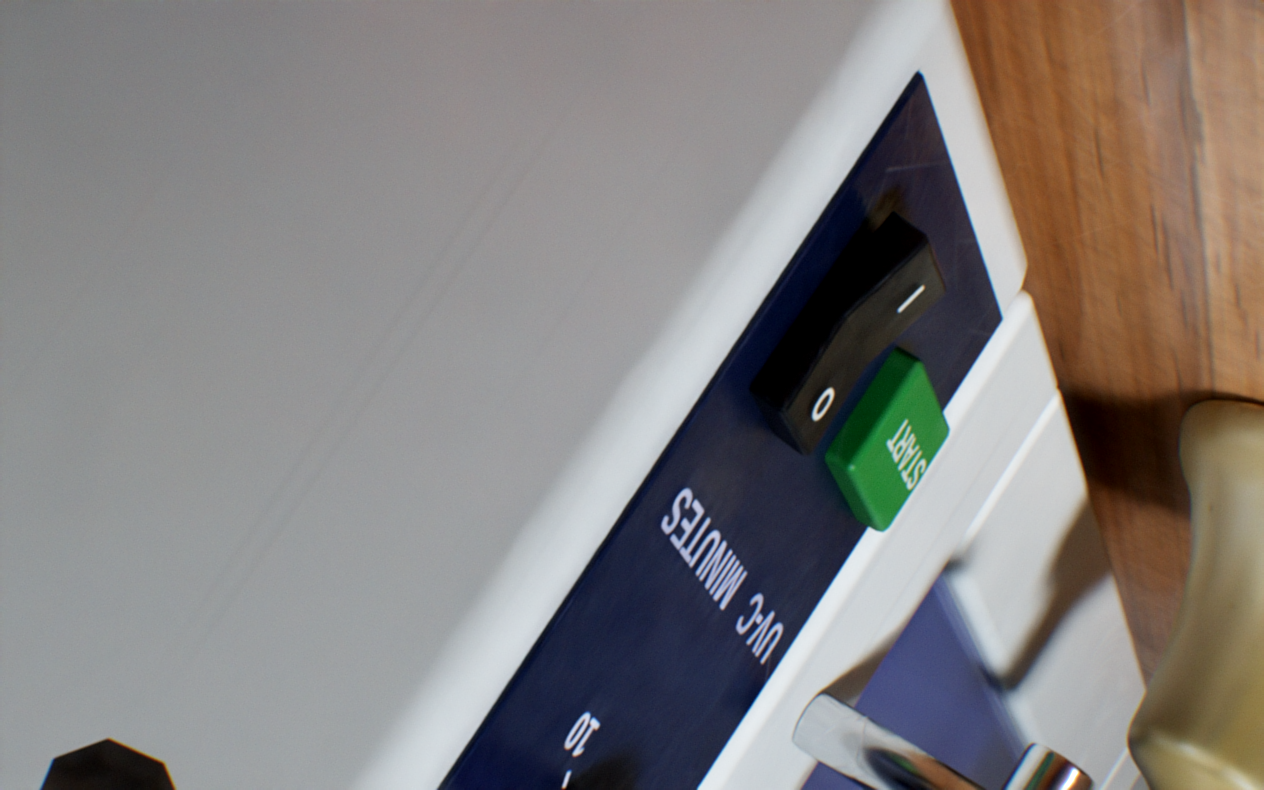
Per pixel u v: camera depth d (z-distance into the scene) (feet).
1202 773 1.529
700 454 1.155
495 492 1.113
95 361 1.174
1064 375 1.732
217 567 1.130
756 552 1.263
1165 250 1.429
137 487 1.150
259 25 1.209
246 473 1.141
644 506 1.133
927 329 1.309
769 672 1.355
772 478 1.235
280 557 1.125
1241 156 1.262
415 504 1.119
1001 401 1.467
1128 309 1.547
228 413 1.152
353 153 1.178
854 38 1.143
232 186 1.186
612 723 1.217
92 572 1.142
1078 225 1.476
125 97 1.213
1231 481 1.565
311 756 1.095
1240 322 1.455
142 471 1.152
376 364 1.144
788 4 1.154
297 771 1.094
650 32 1.165
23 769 1.121
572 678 1.156
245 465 1.142
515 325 1.135
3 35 1.239
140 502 1.148
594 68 1.165
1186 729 1.539
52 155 1.212
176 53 1.214
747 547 1.250
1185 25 1.176
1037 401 1.520
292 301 1.162
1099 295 1.556
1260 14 1.123
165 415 1.158
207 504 1.140
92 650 1.131
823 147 1.136
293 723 1.101
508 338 1.134
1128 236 1.444
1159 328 1.543
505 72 1.174
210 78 1.206
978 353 1.386
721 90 1.148
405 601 1.107
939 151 1.214
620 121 1.154
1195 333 1.514
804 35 1.148
